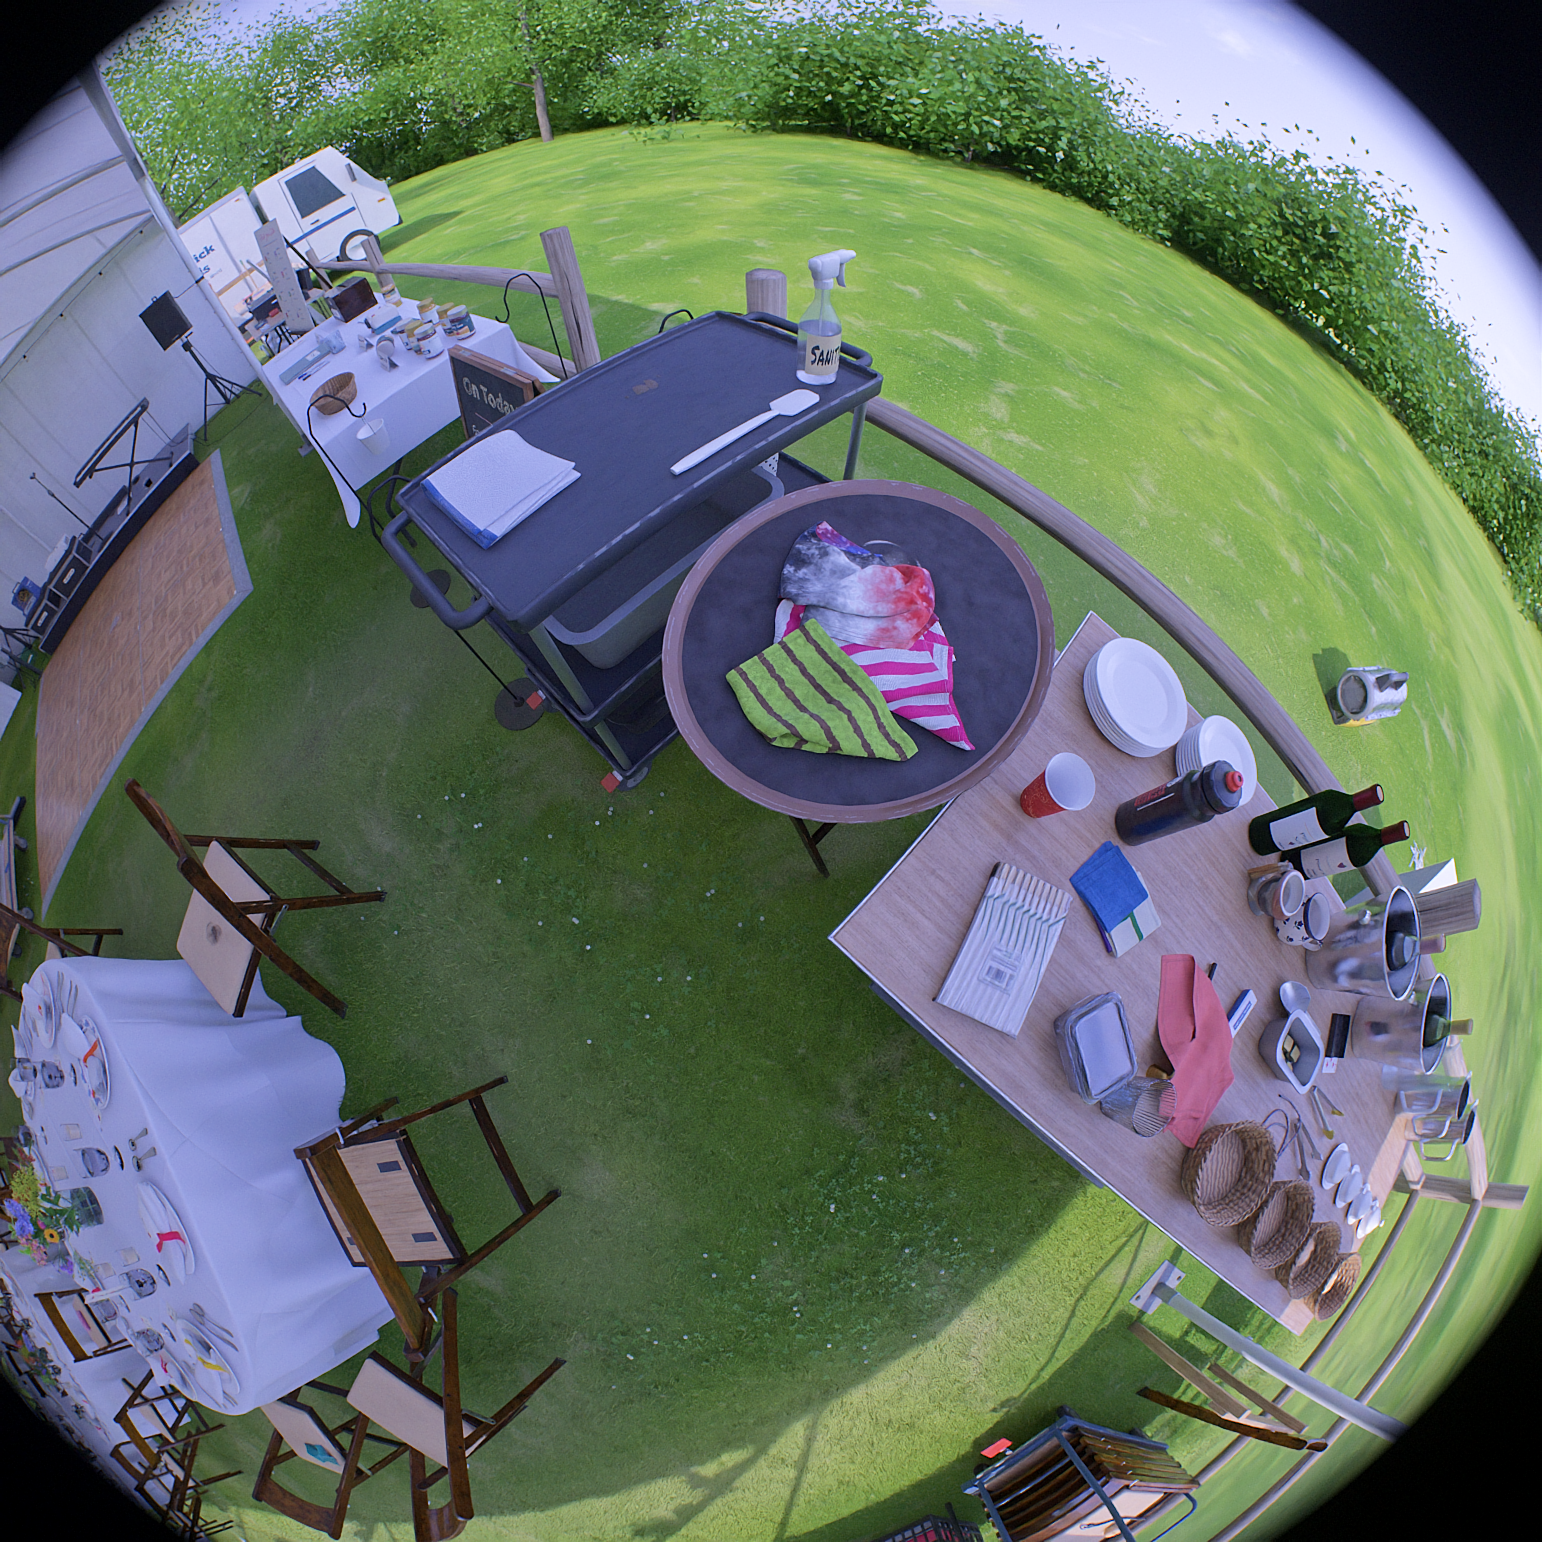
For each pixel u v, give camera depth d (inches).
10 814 60.63
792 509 33.23
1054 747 28.91
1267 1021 21.64
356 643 70.08
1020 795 28.07
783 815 58.09
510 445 30.83
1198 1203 16.18
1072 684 30.24
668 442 31.03
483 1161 46.04
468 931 55.61
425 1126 47.66
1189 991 23.06
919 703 27.81
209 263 97.84
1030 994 23.67
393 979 53.73
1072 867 26.52
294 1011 51.97
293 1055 43.58
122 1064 22.14
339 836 59.91
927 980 25.12
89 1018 22.47
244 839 46.69
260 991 51.66
